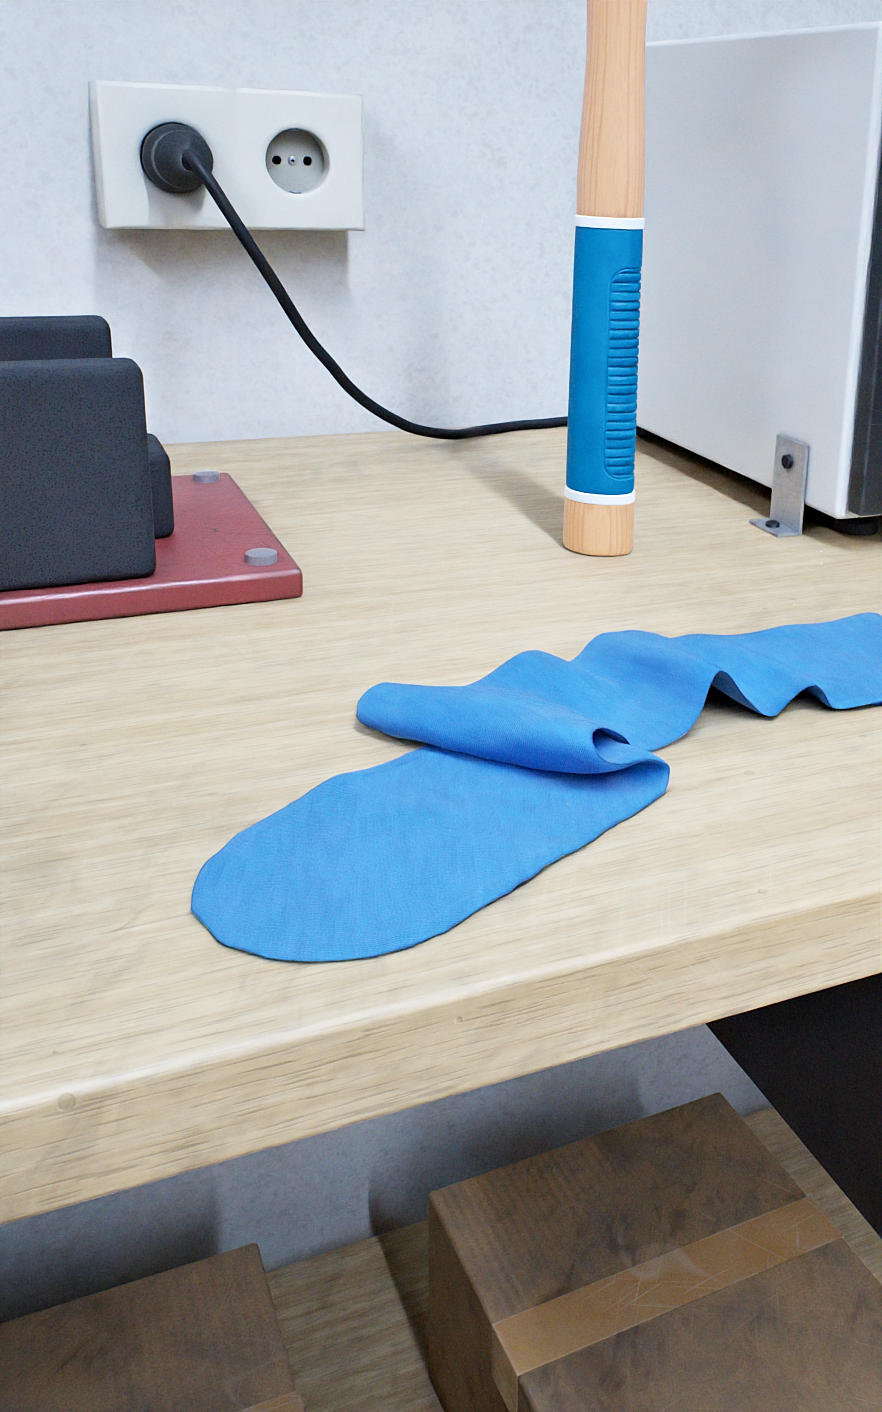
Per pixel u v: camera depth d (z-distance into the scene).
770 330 0.721
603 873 0.378
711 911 0.361
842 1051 0.472
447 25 0.860
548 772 0.431
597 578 0.629
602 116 0.602
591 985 0.341
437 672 0.512
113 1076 0.290
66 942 0.336
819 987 0.379
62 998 0.315
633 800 0.415
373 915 0.349
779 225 0.703
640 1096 1.209
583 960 0.339
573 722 0.420
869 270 0.646
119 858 0.375
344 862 0.373
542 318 0.948
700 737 0.466
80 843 0.382
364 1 0.834
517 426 0.928
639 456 0.872
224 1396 0.766
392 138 0.866
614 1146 0.968
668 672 0.481
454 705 0.438
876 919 0.381
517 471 0.820
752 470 0.752
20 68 0.762
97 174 0.780
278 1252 1.081
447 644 0.540
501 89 0.888
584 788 0.422
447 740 0.436
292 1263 1.090
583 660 0.520
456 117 0.880
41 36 0.762
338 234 0.868
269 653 0.523
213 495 0.688
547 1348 0.805
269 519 0.699
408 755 0.439
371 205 0.872
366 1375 0.969
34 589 0.542
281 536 0.671
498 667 0.505
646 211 0.839
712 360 0.781
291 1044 0.306
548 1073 1.153
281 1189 1.064
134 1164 0.297
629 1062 1.191
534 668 0.496
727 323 0.762
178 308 0.837
